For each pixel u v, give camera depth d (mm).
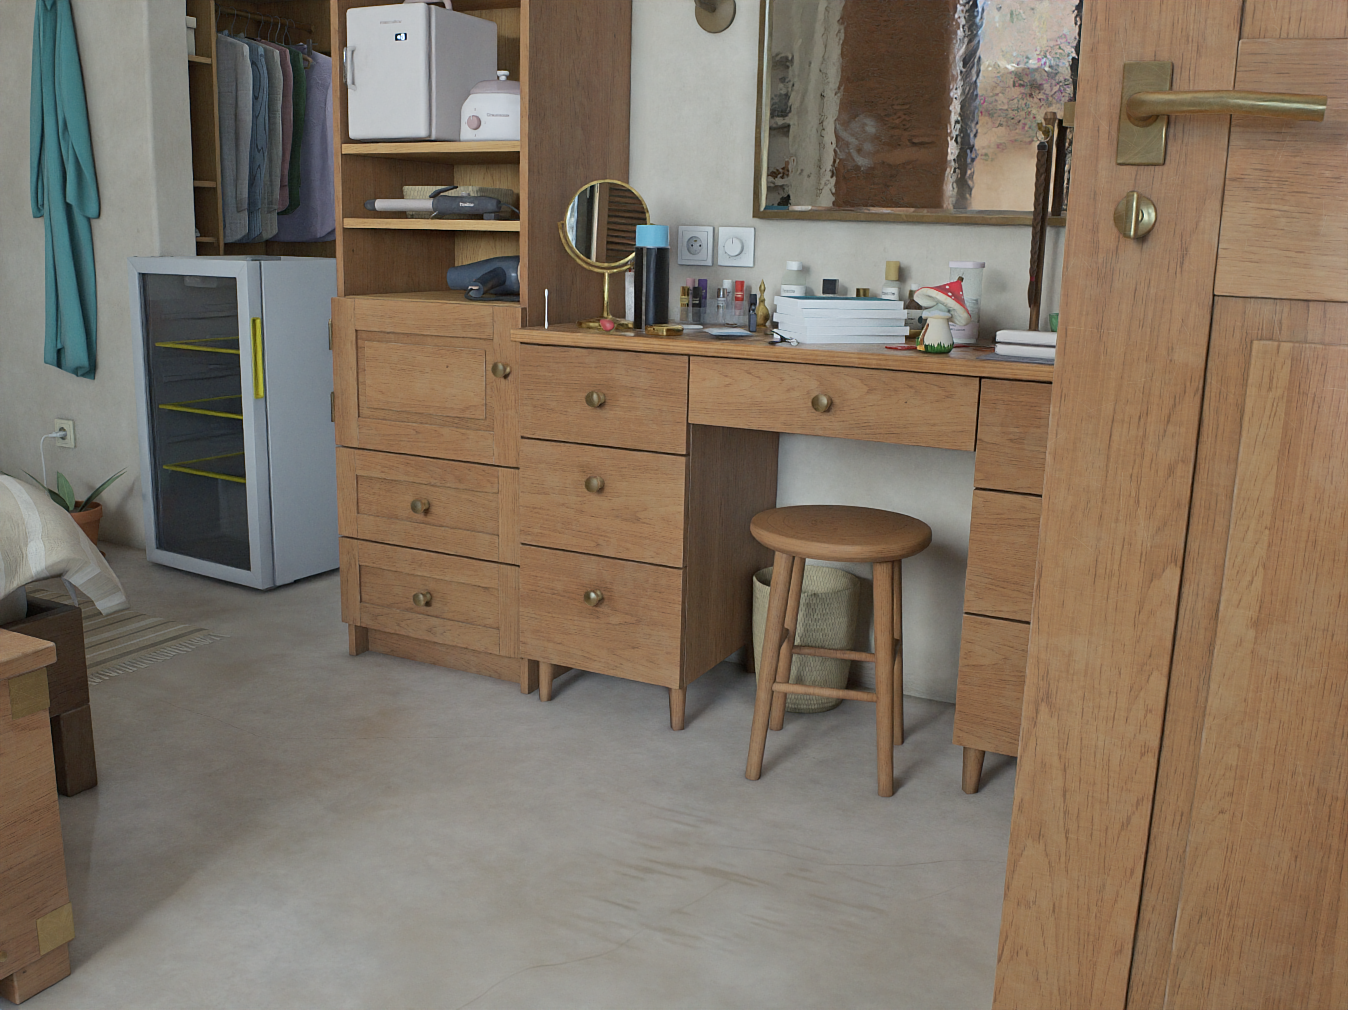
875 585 2082
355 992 1533
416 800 2064
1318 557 888
